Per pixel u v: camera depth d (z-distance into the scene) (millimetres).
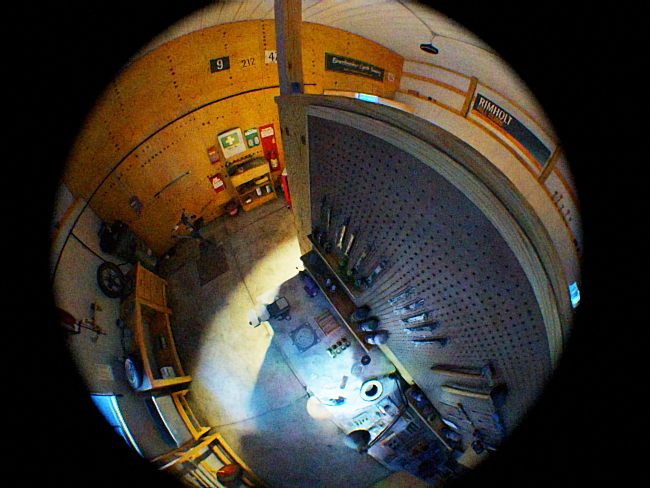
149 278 1563
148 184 1380
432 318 369
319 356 968
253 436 953
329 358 974
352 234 541
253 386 1421
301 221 1157
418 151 202
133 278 1224
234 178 2222
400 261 412
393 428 581
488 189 123
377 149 284
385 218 387
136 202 1310
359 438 363
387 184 320
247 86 1306
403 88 2219
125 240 1199
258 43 693
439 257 280
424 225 285
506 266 130
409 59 1306
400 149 237
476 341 215
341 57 1327
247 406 1239
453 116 1676
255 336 1801
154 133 913
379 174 324
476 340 215
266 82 1392
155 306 1464
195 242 2611
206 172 2079
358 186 413
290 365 1618
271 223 2810
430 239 285
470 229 185
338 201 547
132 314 953
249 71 1091
